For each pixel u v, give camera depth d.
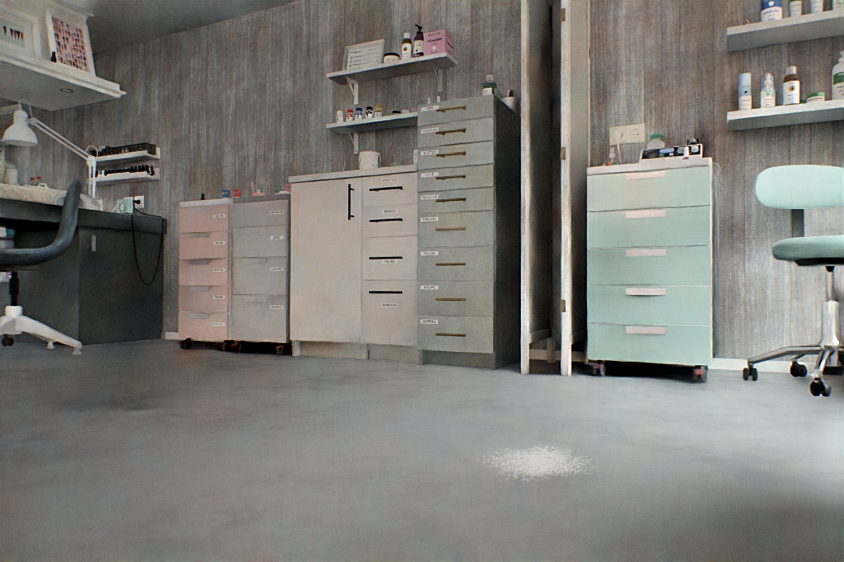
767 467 1.169
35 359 2.885
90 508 0.943
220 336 3.254
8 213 3.162
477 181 2.581
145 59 4.189
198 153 3.959
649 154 2.439
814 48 2.478
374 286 2.841
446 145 2.653
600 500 0.985
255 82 3.759
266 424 1.526
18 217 3.207
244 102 3.795
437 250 2.658
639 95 2.771
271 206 3.116
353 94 3.411
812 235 2.471
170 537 0.835
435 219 2.664
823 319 2.148
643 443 1.348
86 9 3.727
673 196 2.261
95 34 4.095
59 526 0.872
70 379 2.262
